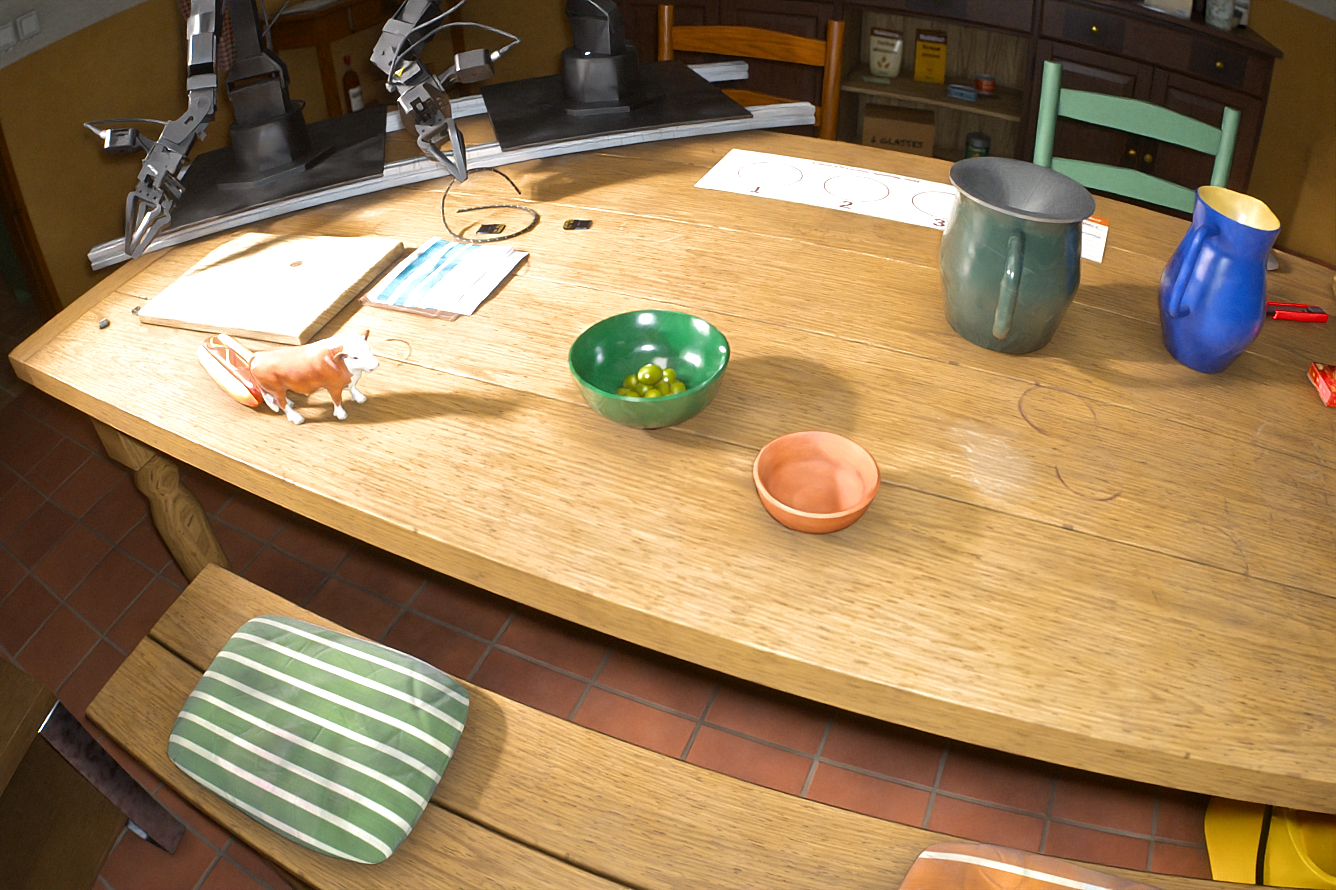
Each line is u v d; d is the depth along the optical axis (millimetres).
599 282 865
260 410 721
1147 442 638
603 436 672
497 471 644
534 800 742
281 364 662
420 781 714
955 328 763
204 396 745
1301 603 485
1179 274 641
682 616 530
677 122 1156
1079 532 568
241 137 1087
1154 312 803
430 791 717
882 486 614
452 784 755
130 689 822
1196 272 659
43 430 1989
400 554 630
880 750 1235
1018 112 2427
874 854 681
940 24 2633
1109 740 432
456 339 794
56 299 2223
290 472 652
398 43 952
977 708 462
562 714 1318
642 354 722
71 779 991
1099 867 633
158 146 875
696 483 626
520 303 840
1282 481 588
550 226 978
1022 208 720
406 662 809
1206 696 441
